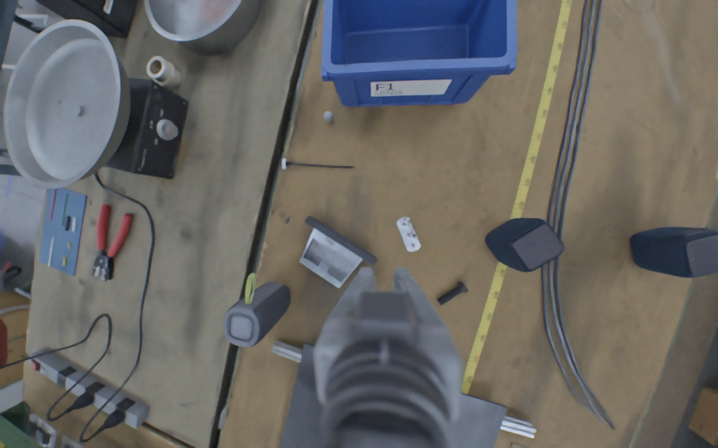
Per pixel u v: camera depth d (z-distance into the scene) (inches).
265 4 20.38
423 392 3.65
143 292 22.40
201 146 21.48
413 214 18.36
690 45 14.92
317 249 19.34
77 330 24.32
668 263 13.20
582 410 16.30
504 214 17.25
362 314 4.84
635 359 15.70
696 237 12.35
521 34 16.94
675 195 15.25
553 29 16.55
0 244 74.70
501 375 17.29
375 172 18.84
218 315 21.27
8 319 52.26
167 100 19.19
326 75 13.58
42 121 16.86
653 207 15.51
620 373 15.87
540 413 16.80
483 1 14.52
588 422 16.22
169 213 22.10
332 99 19.39
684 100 15.07
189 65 21.70
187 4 21.58
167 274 22.18
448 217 17.92
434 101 16.91
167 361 22.28
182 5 21.66
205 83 21.40
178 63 21.91
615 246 15.97
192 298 21.73
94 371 23.97
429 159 18.14
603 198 16.09
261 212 21.04
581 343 16.33
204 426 21.65
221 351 21.25
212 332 21.39
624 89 15.78
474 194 17.60
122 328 23.20
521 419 16.79
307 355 18.58
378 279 18.79
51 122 16.68
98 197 23.63
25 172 15.20
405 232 18.40
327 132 19.48
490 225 17.42
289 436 18.89
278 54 20.18
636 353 15.69
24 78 15.92
